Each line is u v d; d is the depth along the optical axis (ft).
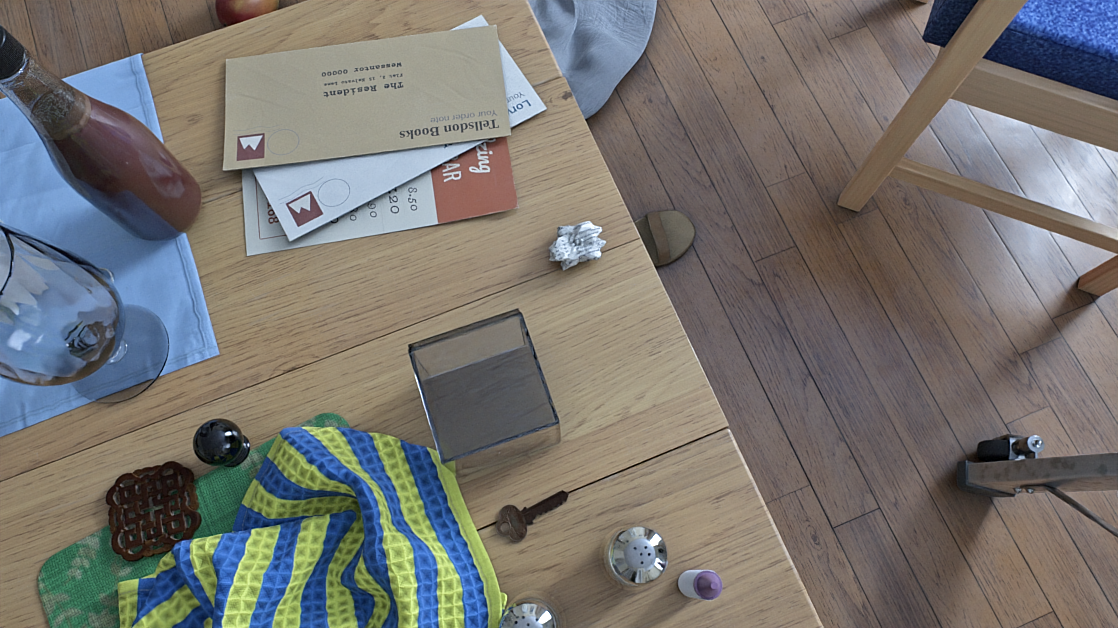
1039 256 4.565
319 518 1.738
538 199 2.054
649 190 4.737
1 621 1.758
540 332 1.943
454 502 1.812
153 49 5.104
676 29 5.085
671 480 1.828
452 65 2.162
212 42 2.220
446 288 1.983
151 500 1.825
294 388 1.910
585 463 1.843
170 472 1.853
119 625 1.746
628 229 2.024
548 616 1.490
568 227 1.958
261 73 2.170
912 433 4.265
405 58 2.174
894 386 4.346
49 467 1.862
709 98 4.924
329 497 1.799
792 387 4.353
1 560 1.799
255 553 1.684
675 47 5.043
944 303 4.488
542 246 2.013
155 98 2.167
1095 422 4.267
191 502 1.811
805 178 4.744
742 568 1.766
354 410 1.891
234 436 1.771
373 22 2.232
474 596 1.732
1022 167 4.742
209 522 1.811
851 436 4.266
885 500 4.160
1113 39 3.146
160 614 1.681
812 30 5.065
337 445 1.798
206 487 1.836
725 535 1.789
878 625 3.973
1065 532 4.096
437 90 2.135
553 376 1.909
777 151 4.803
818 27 5.071
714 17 5.108
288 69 2.172
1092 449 4.224
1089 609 3.981
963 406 4.306
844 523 4.127
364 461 1.803
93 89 2.167
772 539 1.784
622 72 4.813
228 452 1.760
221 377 1.922
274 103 2.135
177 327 1.960
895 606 3.999
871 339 4.430
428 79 2.148
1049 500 4.146
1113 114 3.306
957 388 4.337
